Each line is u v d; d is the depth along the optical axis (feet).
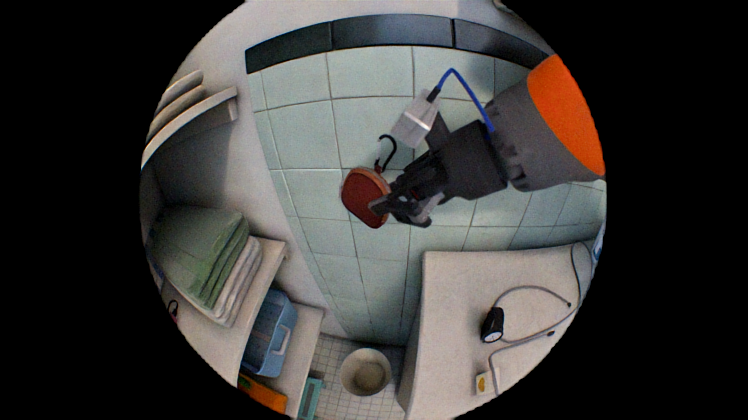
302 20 0.652
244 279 1.150
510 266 1.060
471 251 1.321
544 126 0.361
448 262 1.164
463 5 0.500
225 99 0.801
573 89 0.226
